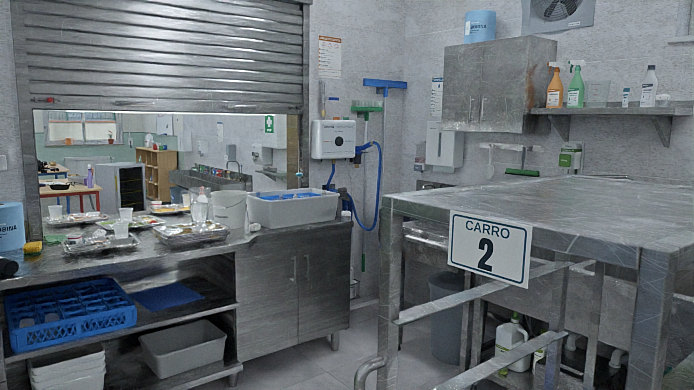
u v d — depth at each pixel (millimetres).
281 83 3237
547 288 2337
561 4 3097
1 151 2363
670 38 2434
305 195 3167
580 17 2797
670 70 2463
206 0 2851
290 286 2849
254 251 2669
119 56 2600
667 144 2476
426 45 3743
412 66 3877
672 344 1925
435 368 3012
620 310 2074
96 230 2683
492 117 2954
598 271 1027
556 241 513
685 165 2445
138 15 2632
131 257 2182
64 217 2885
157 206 3221
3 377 1919
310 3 3233
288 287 2841
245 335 2703
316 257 2940
